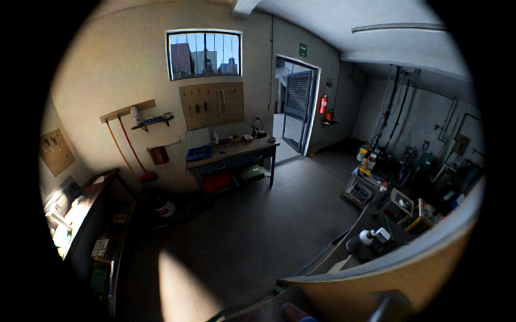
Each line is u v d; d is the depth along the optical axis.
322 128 2.614
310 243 1.070
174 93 0.958
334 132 3.046
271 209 1.523
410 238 0.285
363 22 0.594
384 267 0.064
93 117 0.471
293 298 0.247
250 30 0.942
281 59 1.403
